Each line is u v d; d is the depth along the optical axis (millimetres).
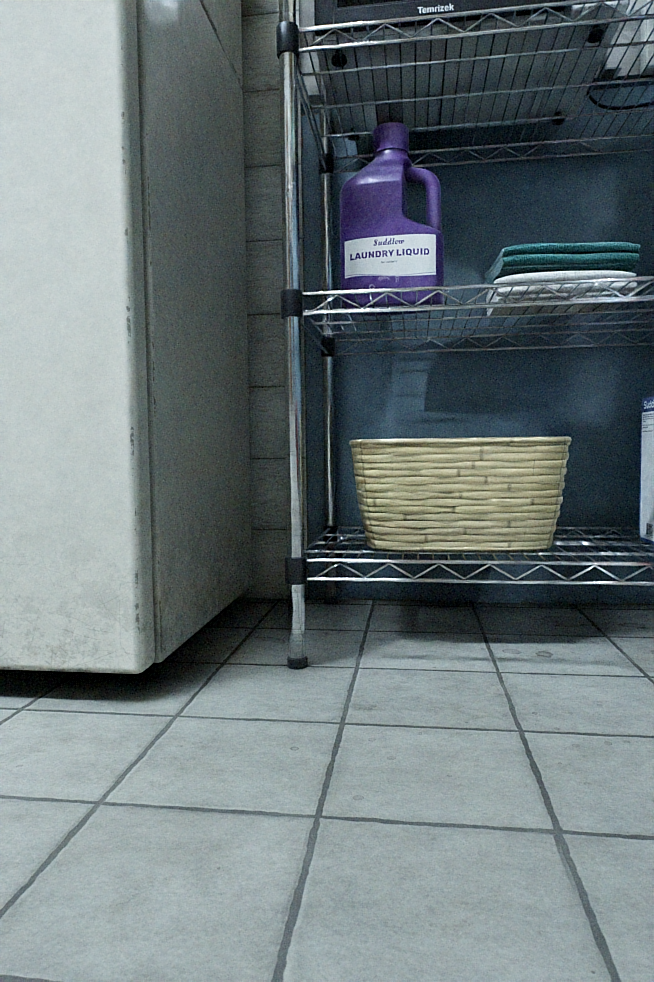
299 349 952
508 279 1015
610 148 1294
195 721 790
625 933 437
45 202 811
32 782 649
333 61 1023
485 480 989
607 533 1310
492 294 974
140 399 829
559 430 1339
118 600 829
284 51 924
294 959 419
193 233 1034
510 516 995
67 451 827
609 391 1321
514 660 1001
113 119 793
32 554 841
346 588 1417
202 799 613
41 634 846
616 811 583
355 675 944
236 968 412
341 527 1381
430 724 773
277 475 1416
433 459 993
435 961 416
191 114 1027
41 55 801
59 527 834
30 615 847
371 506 1030
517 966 411
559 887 484
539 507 993
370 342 1380
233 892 483
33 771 671
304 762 683
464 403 1361
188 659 1027
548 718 785
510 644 1082
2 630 853
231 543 1240
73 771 670
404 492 1006
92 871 509
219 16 1180
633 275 990
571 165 1306
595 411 1327
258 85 1372
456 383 1361
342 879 496
